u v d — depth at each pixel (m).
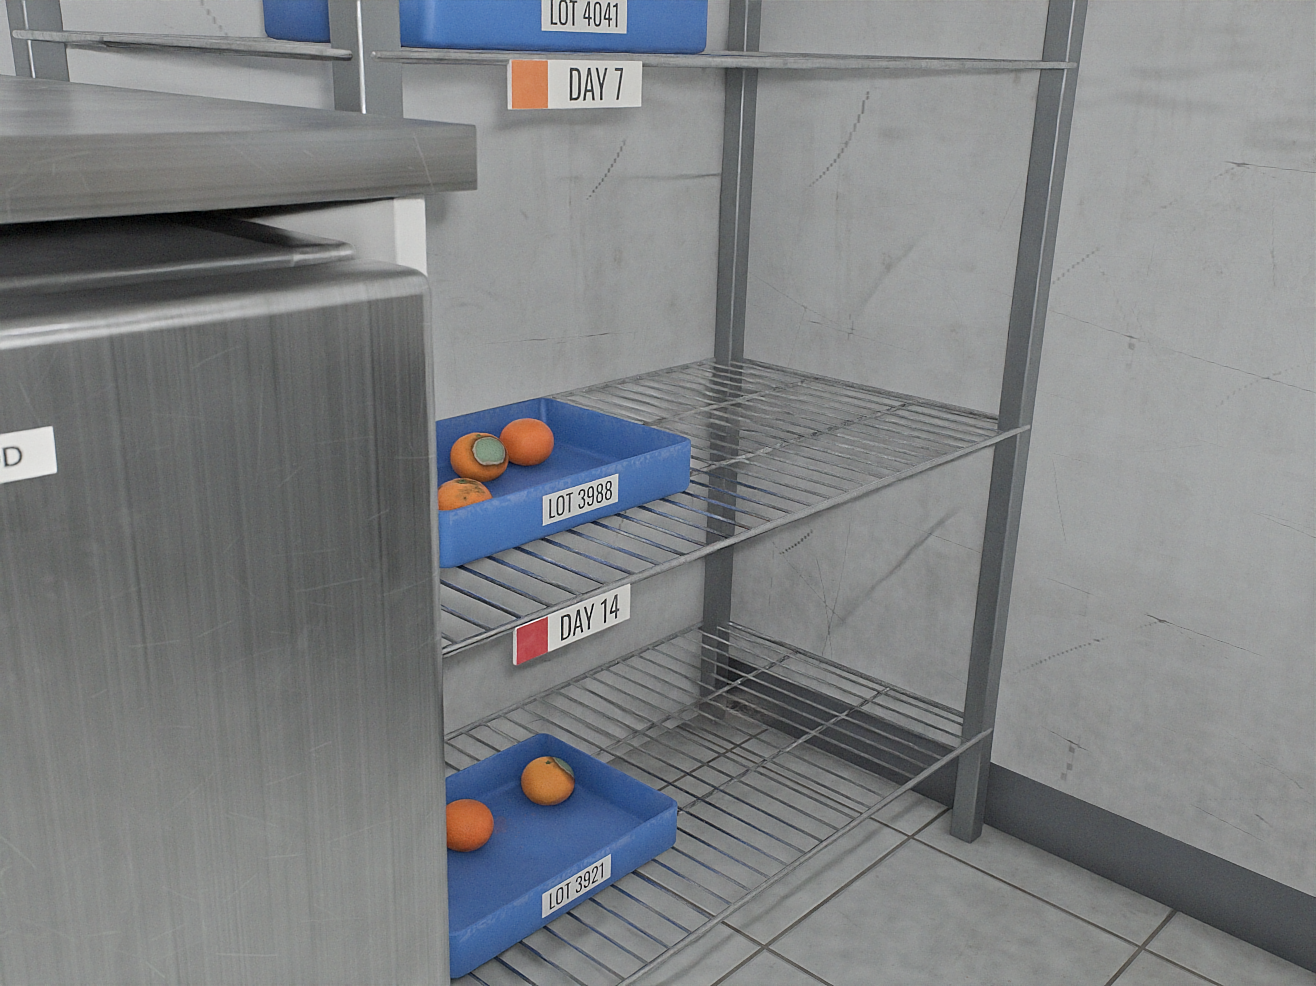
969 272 1.552
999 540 1.536
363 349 0.602
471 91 1.378
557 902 1.237
